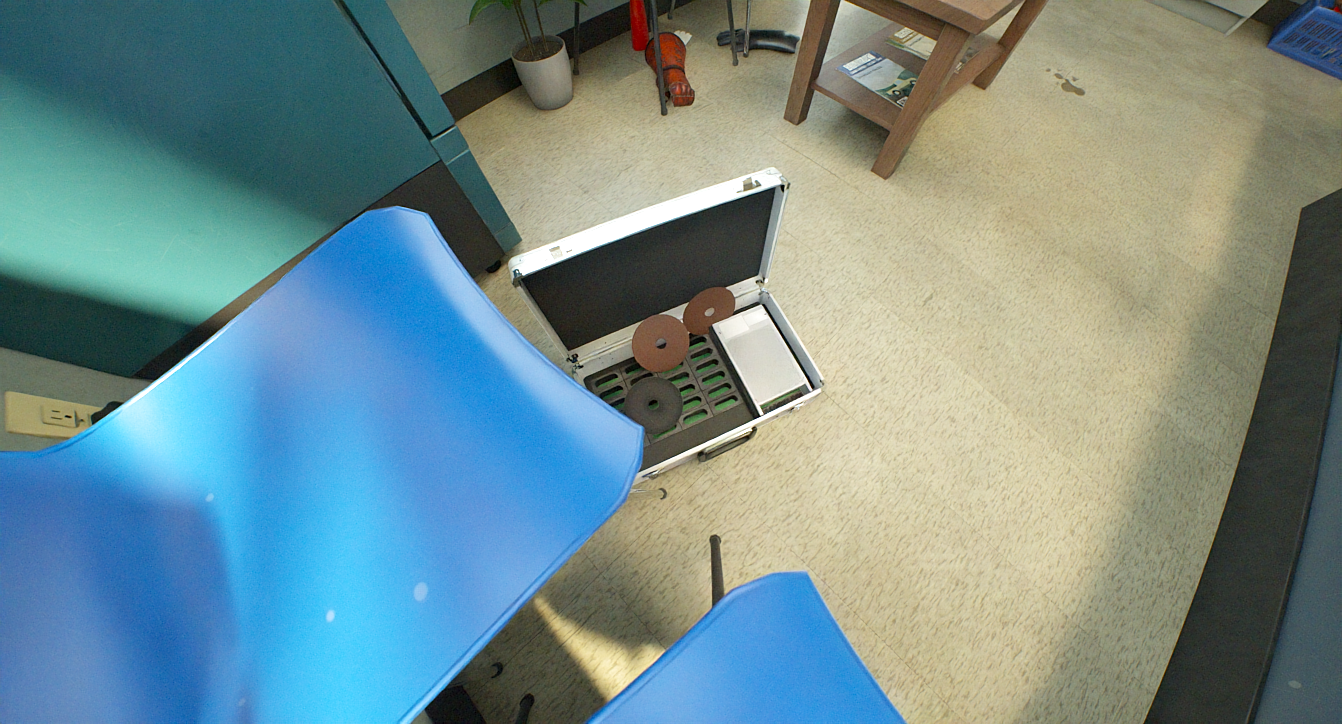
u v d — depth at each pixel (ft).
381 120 1.653
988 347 2.678
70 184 1.065
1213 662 1.689
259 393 1.066
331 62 1.376
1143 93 3.987
